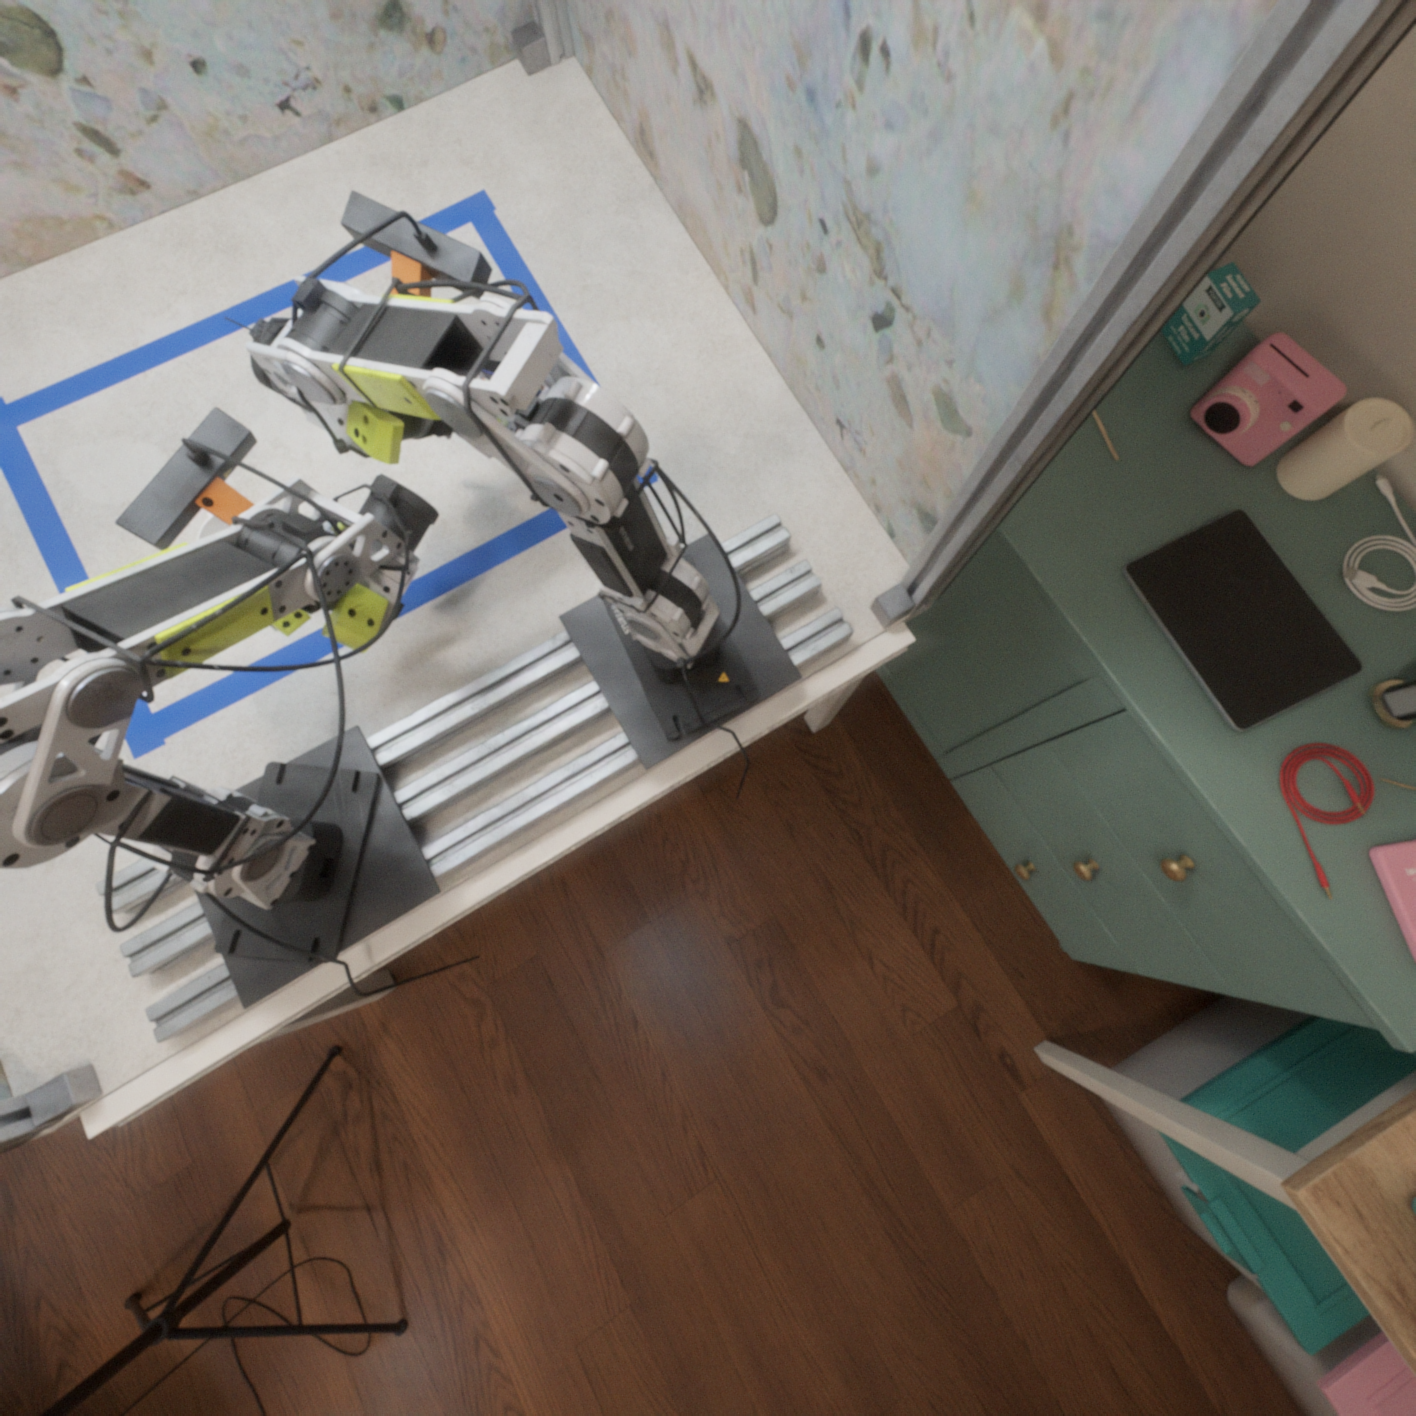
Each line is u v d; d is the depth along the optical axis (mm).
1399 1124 893
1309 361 905
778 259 897
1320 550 983
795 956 1649
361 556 627
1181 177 409
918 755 1752
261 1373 1483
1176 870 1019
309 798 852
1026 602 1044
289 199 1097
